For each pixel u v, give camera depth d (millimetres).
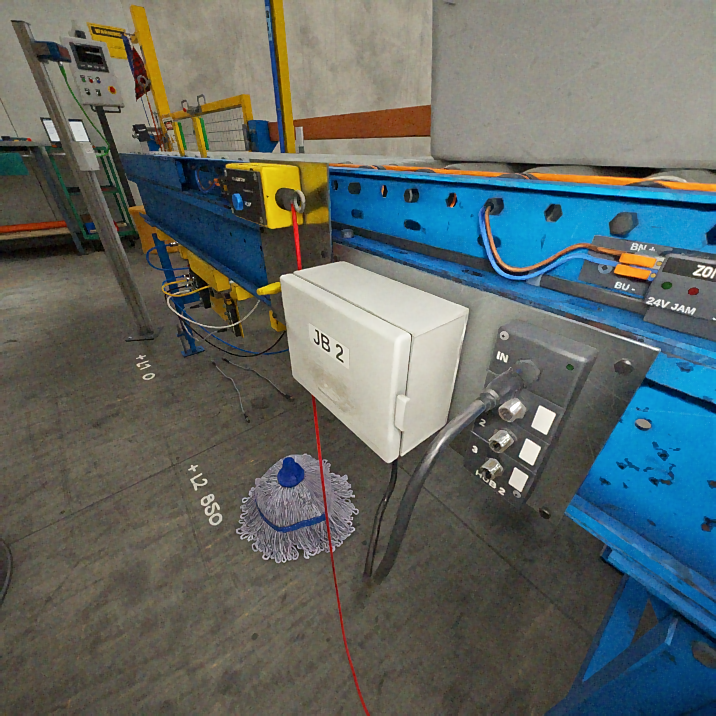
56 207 3259
